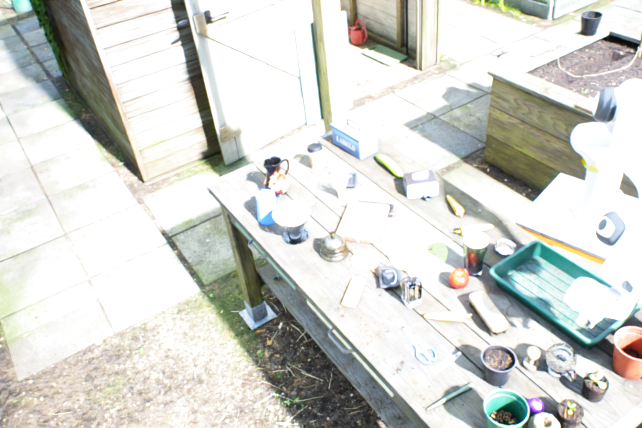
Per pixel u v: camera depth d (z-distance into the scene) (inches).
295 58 157.23
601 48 142.67
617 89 65.22
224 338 111.33
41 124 186.08
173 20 137.17
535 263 75.51
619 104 63.69
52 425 100.07
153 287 123.91
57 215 147.25
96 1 125.92
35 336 116.23
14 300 124.74
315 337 96.53
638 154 59.40
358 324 70.56
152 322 116.39
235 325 113.65
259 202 84.90
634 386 60.78
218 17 134.82
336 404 98.13
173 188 151.62
